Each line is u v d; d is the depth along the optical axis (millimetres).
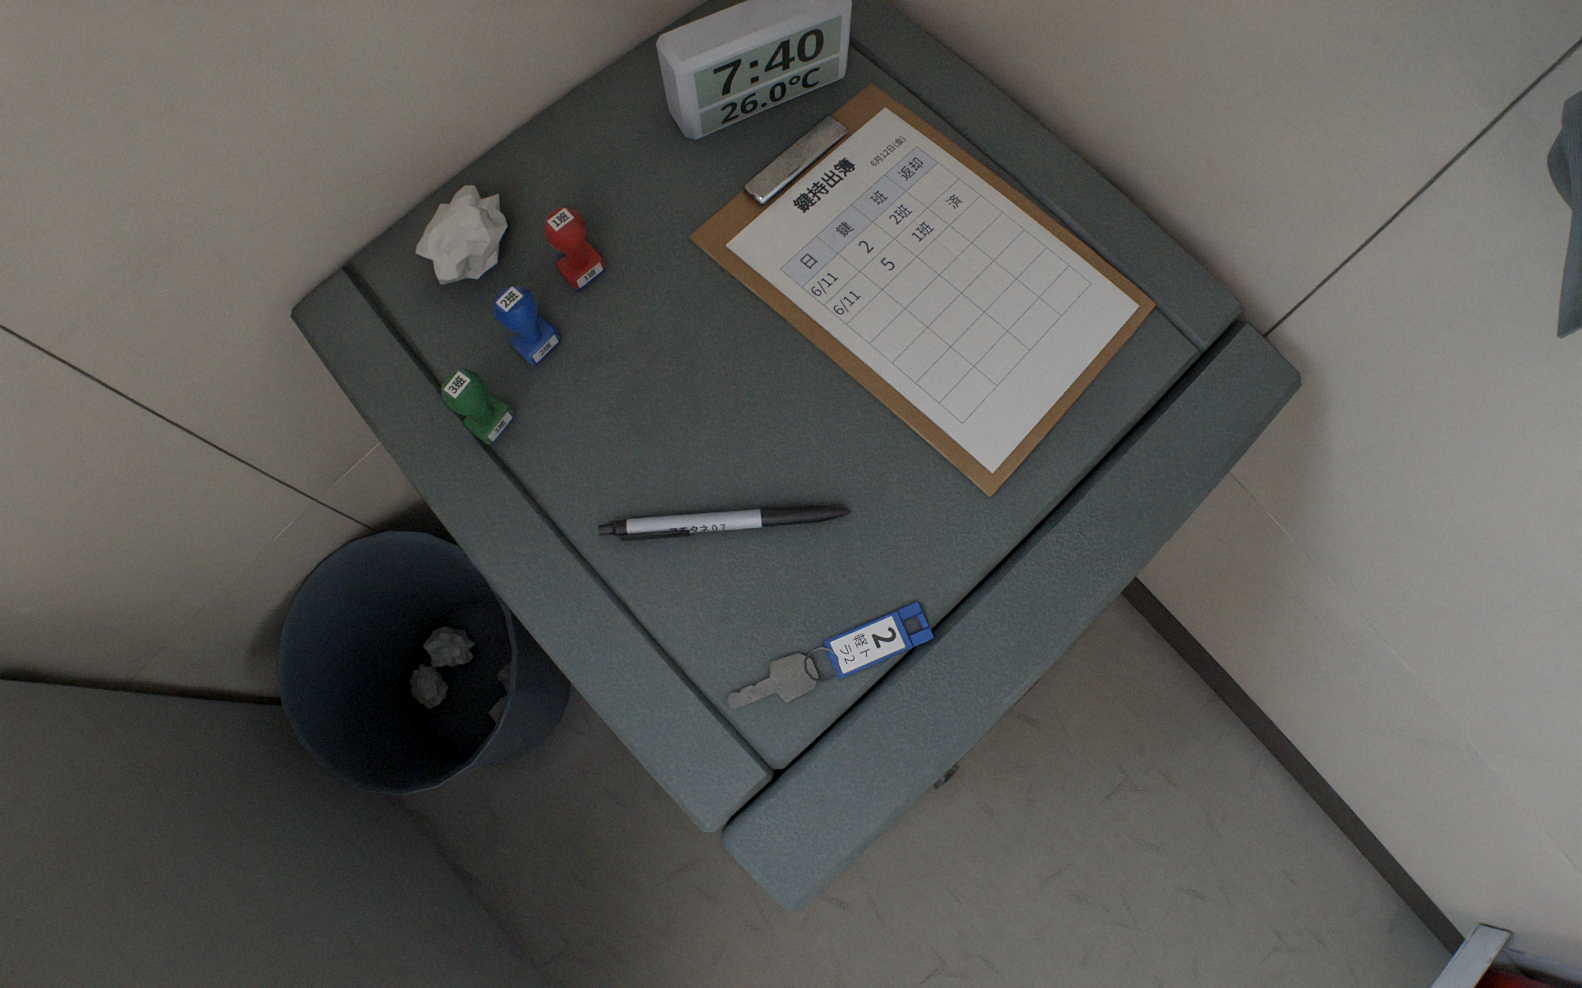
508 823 1020
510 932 984
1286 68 415
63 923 411
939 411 504
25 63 289
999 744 1056
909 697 470
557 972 973
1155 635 1094
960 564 486
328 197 486
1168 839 1025
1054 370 512
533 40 513
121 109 338
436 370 511
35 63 292
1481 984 796
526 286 526
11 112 298
